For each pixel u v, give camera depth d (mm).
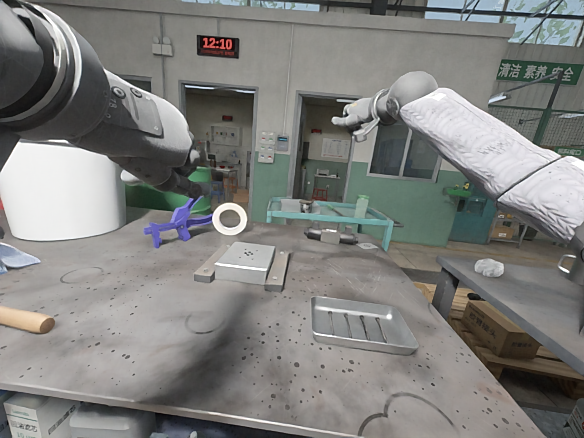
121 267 513
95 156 620
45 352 297
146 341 327
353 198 3428
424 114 305
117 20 3081
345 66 3009
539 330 524
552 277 827
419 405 277
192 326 363
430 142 313
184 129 194
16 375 266
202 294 446
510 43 6342
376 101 402
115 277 473
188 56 3122
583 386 1194
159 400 254
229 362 307
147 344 323
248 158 7020
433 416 267
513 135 250
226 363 306
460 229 3838
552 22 6254
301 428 242
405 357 346
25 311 328
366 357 338
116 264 523
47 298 394
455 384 310
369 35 2904
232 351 325
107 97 126
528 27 6318
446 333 407
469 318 1473
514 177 237
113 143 145
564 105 6602
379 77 3010
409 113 324
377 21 2837
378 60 2964
